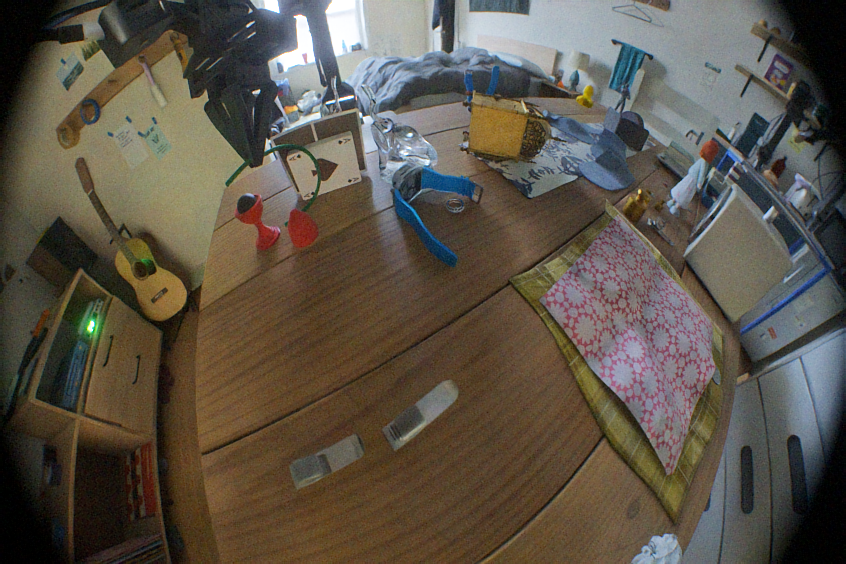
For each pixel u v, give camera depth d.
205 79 0.115
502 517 0.102
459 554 0.091
